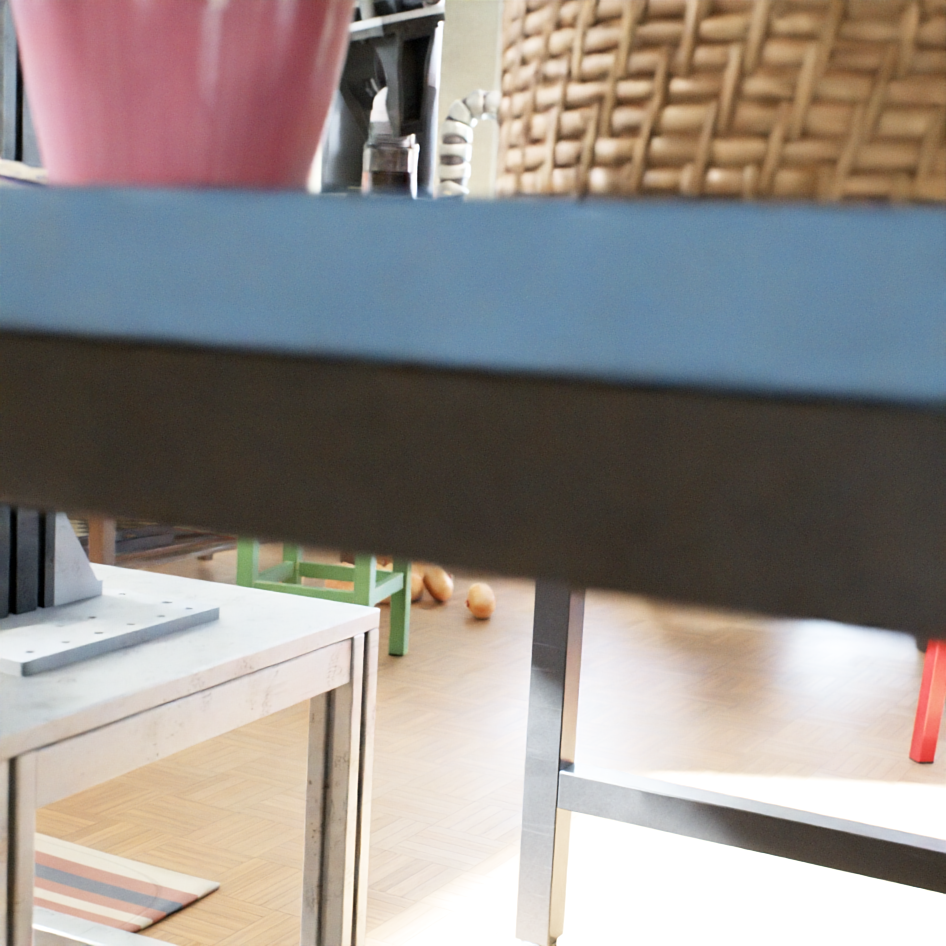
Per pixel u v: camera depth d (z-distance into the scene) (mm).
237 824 2111
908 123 541
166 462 341
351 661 1254
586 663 3106
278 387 326
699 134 566
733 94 555
